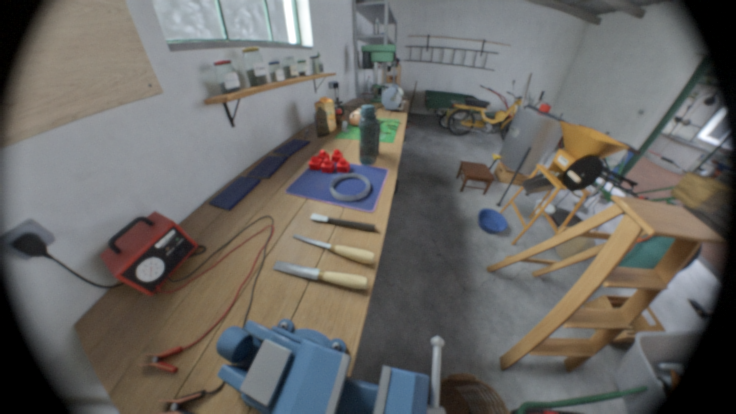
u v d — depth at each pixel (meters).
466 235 1.459
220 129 0.626
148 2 0.274
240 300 0.327
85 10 0.165
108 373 0.161
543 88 3.301
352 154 0.864
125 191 0.340
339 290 0.358
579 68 2.567
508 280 1.090
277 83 0.705
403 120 1.317
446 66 3.780
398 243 1.436
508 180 2.015
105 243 0.293
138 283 0.267
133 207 0.363
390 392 0.133
